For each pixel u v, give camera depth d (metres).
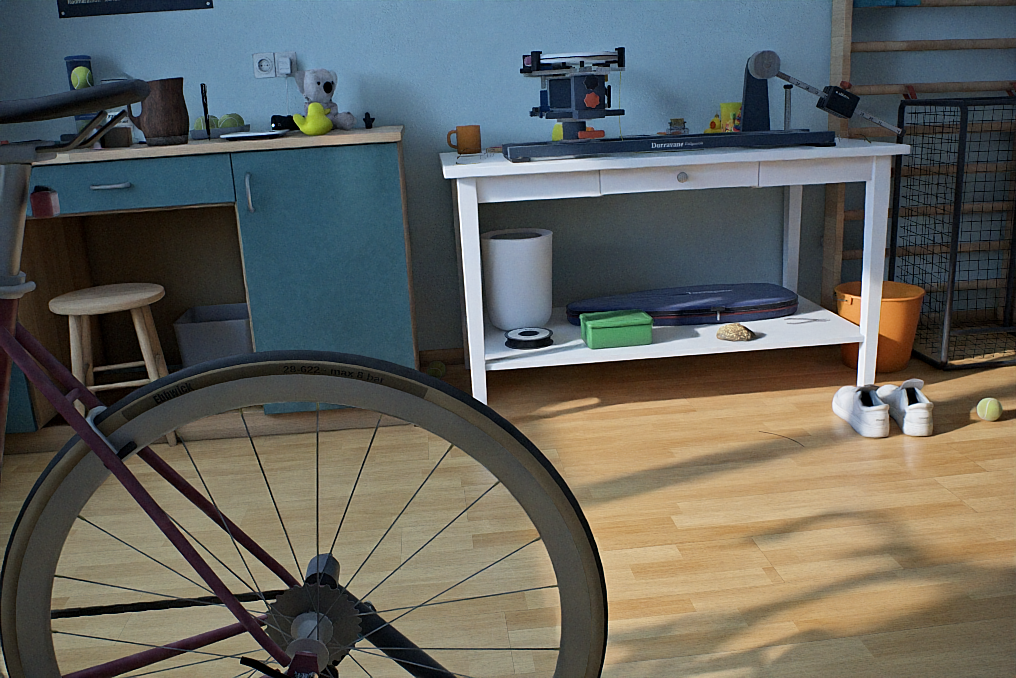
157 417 0.882
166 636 1.635
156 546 1.981
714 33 3.001
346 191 2.410
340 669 1.518
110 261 2.992
